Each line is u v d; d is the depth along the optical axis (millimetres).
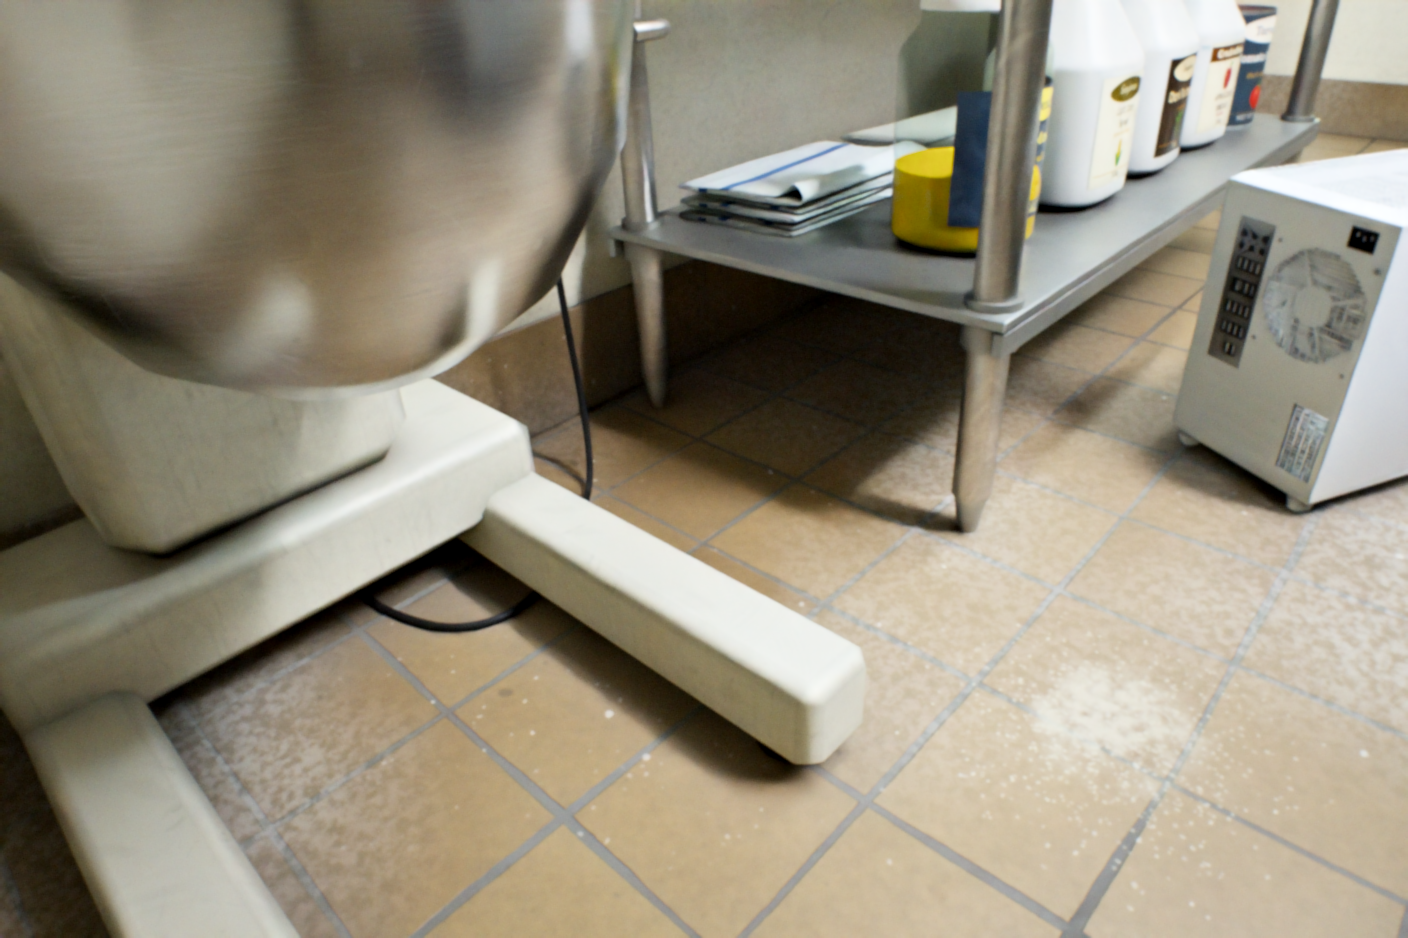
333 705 757
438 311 357
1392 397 848
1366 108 2367
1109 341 1306
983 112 826
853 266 905
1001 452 1052
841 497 990
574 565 765
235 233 289
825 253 947
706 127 1209
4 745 734
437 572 914
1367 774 628
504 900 591
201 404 640
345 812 660
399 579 908
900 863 597
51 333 561
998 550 889
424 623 834
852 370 1271
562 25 317
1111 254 898
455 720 735
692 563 738
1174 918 548
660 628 698
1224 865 577
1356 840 584
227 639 699
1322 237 811
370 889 603
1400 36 2254
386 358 365
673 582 718
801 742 631
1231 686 712
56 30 243
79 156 268
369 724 736
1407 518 890
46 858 634
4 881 618
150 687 664
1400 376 836
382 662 801
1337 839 586
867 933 556
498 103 308
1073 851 595
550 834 634
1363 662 724
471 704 750
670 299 1257
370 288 327
